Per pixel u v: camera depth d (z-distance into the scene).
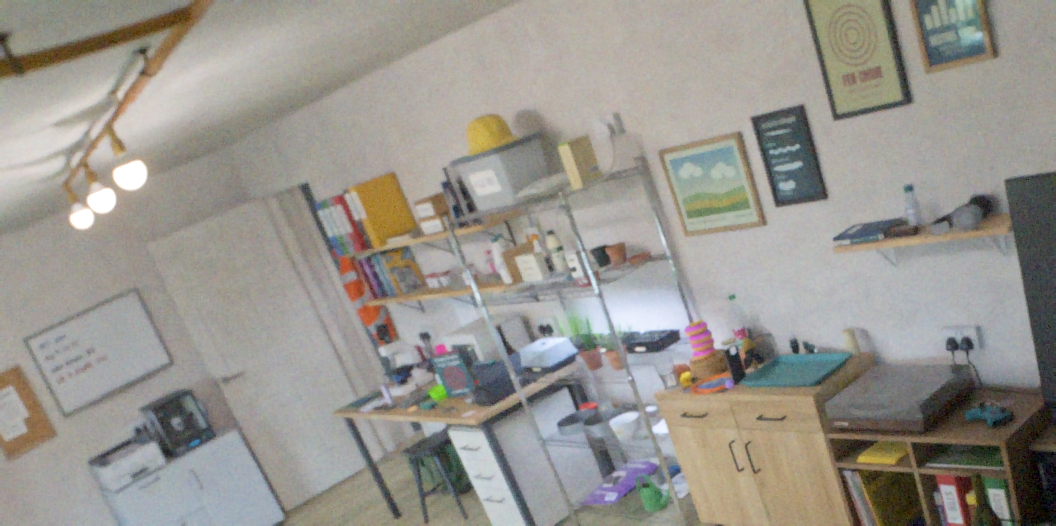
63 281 5.999
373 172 5.624
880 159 3.501
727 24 3.610
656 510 4.774
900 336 3.845
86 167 3.198
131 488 6.033
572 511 5.209
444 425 6.671
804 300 4.062
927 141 3.350
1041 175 2.919
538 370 4.774
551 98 4.392
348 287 6.177
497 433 5.011
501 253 4.887
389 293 5.804
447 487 6.339
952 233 3.277
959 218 3.206
